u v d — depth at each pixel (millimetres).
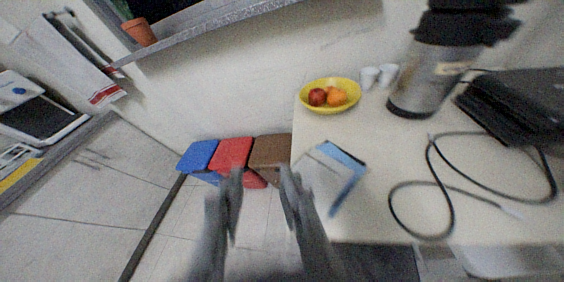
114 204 818
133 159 945
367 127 403
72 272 606
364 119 427
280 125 850
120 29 483
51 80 659
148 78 633
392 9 381
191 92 689
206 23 371
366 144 365
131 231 885
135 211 923
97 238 720
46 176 571
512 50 413
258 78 603
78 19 431
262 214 987
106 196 785
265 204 1032
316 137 422
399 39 440
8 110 549
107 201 787
